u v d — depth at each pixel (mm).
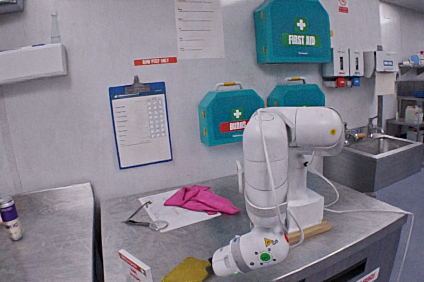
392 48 4306
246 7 1183
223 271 537
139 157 1123
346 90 1503
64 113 987
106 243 757
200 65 1158
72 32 940
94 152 1059
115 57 1022
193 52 1134
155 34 1062
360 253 707
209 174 1269
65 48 943
